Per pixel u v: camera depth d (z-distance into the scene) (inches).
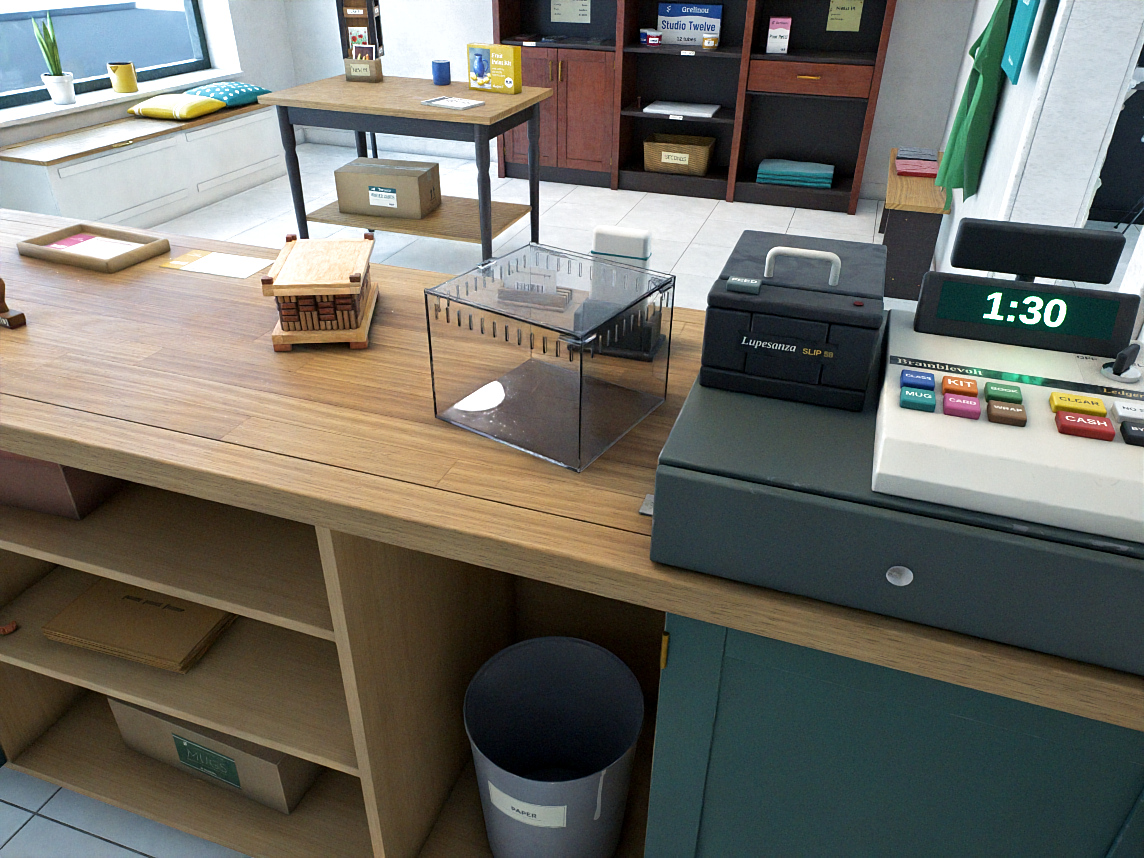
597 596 60.28
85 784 57.75
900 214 138.52
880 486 26.03
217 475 34.03
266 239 167.72
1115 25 75.76
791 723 32.15
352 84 149.37
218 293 50.13
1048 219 84.85
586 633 62.49
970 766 30.27
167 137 172.49
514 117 141.21
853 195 184.61
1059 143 81.41
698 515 27.70
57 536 46.50
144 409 38.30
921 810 32.10
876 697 30.16
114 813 60.64
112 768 58.81
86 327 45.75
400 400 39.32
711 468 27.39
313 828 55.05
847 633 27.42
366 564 40.04
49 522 47.56
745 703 32.45
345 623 39.22
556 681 55.27
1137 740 27.17
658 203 192.97
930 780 31.22
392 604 43.48
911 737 30.52
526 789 45.62
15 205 155.52
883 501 25.93
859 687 29.89
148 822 60.05
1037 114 81.05
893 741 30.90
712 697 32.55
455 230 144.77
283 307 42.73
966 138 107.79
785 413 30.42
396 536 32.29
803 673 30.43
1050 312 31.17
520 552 30.53
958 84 173.45
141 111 177.93
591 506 32.37
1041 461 24.89
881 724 30.69
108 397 39.21
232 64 211.26
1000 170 98.43
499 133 136.64
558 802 46.00
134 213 167.69
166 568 44.31
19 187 153.02
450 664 52.88
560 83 194.23
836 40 183.16
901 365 30.19
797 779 33.52
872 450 28.35
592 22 197.80
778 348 30.26
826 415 30.33
